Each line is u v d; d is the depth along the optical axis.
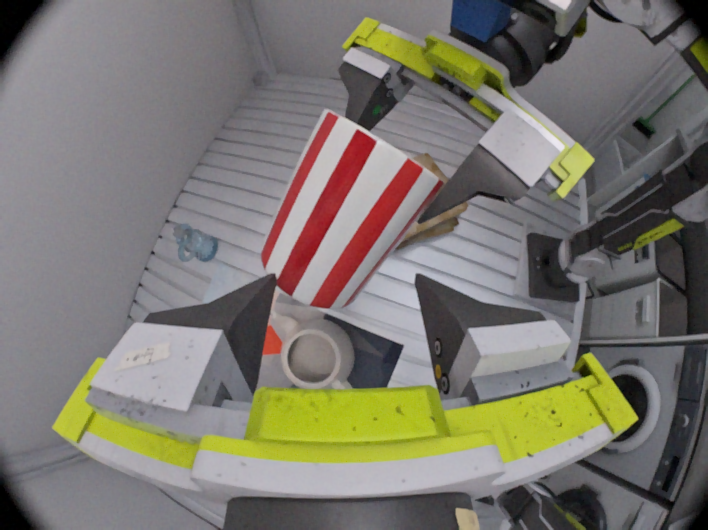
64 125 0.198
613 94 0.315
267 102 0.608
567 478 0.775
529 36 0.085
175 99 0.404
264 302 0.108
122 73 0.254
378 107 0.156
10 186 0.139
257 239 0.508
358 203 0.114
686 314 0.676
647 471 0.399
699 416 0.296
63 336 0.290
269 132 0.579
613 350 0.878
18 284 0.184
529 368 0.069
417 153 0.557
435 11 0.352
